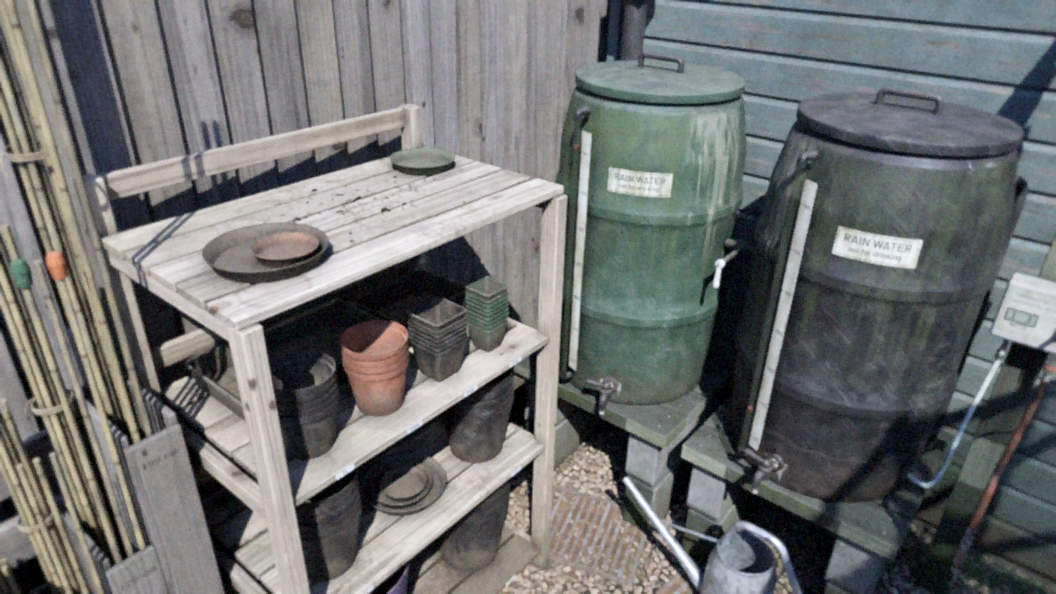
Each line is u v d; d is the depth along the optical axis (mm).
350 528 1417
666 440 1985
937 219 1391
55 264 995
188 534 1344
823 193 1479
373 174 1594
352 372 1360
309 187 1510
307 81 1601
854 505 1760
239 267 1156
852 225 1447
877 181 1405
